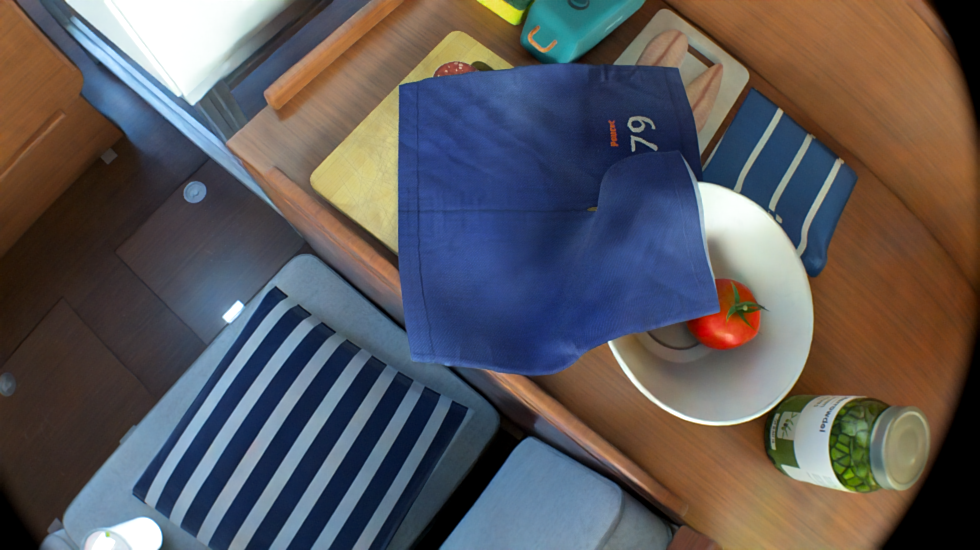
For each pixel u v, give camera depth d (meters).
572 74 0.481
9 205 1.090
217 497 0.600
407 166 0.441
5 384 1.079
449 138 0.454
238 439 0.619
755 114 0.523
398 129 0.451
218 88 0.575
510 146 0.457
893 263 0.497
